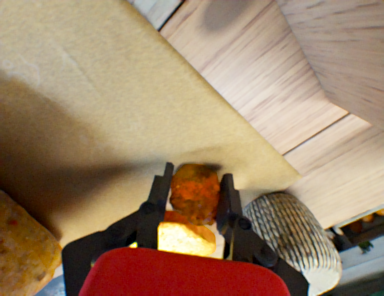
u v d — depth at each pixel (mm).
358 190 198
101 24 112
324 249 143
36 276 176
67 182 177
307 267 136
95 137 152
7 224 157
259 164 174
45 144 154
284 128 155
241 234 120
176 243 206
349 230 1366
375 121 104
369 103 97
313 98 142
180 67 126
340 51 88
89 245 104
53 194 185
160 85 132
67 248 101
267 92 138
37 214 199
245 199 198
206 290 85
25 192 182
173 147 160
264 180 185
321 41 96
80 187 181
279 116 149
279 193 191
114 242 107
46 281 187
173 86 133
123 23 112
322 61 110
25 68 123
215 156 167
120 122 146
